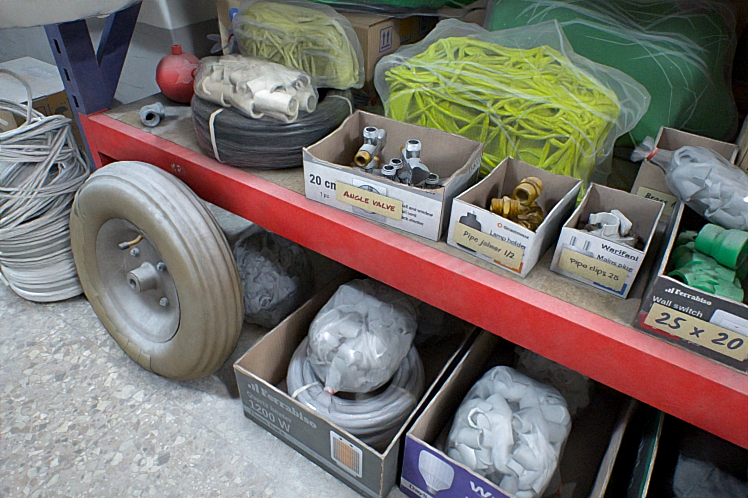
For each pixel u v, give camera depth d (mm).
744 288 597
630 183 795
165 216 773
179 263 773
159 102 918
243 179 771
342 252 713
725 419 507
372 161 727
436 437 891
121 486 816
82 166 1107
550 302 575
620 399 973
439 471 724
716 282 549
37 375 983
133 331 951
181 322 833
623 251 555
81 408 928
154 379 985
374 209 679
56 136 1003
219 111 761
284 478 836
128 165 828
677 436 758
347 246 701
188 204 786
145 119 894
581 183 658
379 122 775
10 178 985
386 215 674
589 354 562
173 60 935
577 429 919
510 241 592
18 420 904
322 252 739
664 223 709
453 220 630
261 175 782
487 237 609
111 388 965
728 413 502
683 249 602
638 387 547
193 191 853
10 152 922
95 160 1001
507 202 621
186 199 789
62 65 895
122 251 932
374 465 737
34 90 1346
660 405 543
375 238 663
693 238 625
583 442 898
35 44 1609
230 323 823
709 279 550
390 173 711
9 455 851
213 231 797
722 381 493
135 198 785
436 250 645
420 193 630
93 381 976
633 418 944
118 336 960
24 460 845
